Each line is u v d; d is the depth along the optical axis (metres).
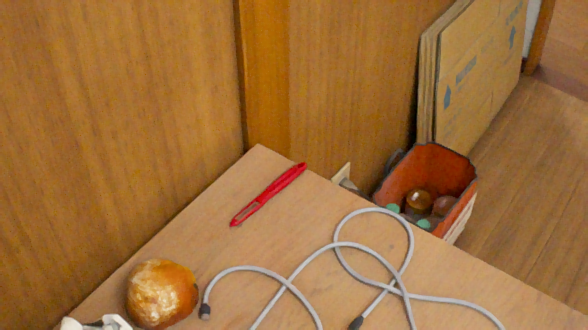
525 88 2.404
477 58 1.915
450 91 1.818
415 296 0.892
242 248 0.956
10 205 0.749
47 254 0.843
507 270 1.837
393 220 0.993
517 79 2.392
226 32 0.961
